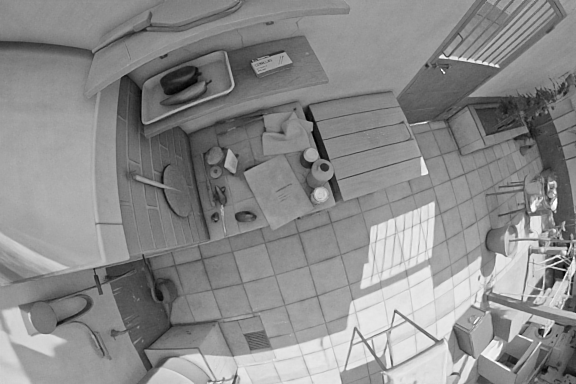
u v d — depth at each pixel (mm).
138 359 1020
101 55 277
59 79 235
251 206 937
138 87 536
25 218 168
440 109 1584
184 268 1730
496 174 1844
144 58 274
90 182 300
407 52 712
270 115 974
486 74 913
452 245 1744
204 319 1670
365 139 1039
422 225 1773
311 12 289
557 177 1548
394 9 456
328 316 1677
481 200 1802
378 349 1619
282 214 929
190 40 283
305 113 1168
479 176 1838
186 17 252
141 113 499
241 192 945
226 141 975
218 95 503
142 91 510
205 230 902
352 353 1621
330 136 1040
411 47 674
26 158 179
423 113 1623
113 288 1138
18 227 151
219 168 946
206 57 530
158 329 1439
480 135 1482
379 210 1793
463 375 1489
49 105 221
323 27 541
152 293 1411
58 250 224
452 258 1726
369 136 1042
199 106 530
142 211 472
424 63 804
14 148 153
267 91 534
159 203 574
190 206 780
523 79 893
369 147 1034
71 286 760
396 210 1792
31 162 189
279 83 538
